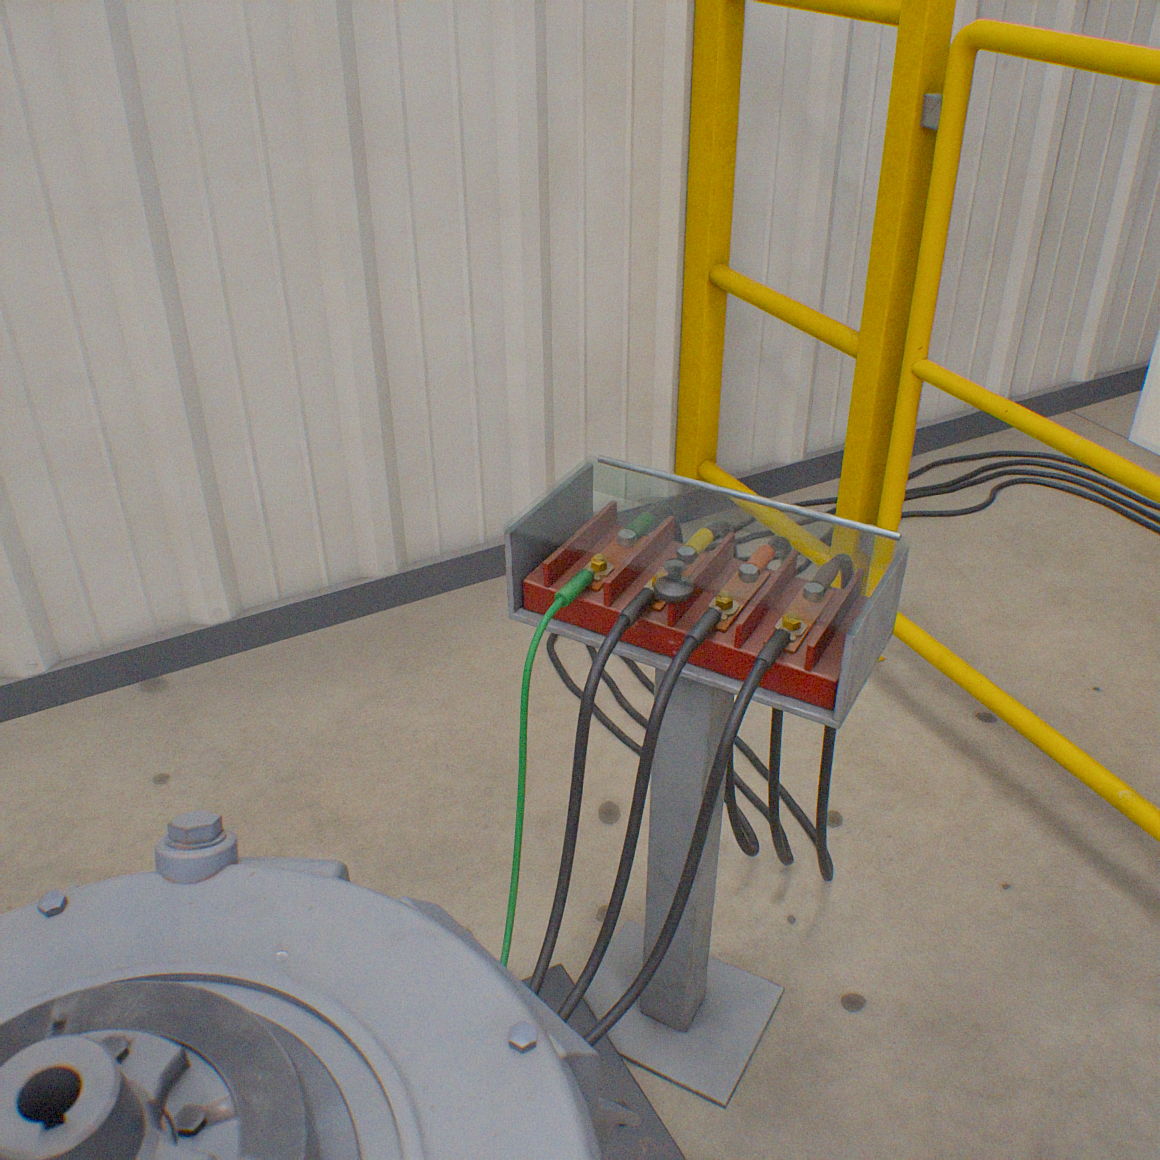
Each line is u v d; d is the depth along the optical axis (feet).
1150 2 7.361
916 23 4.483
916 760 5.600
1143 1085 4.086
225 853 2.221
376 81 5.261
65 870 5.015
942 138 4.574
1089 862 5.018
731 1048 4.232
